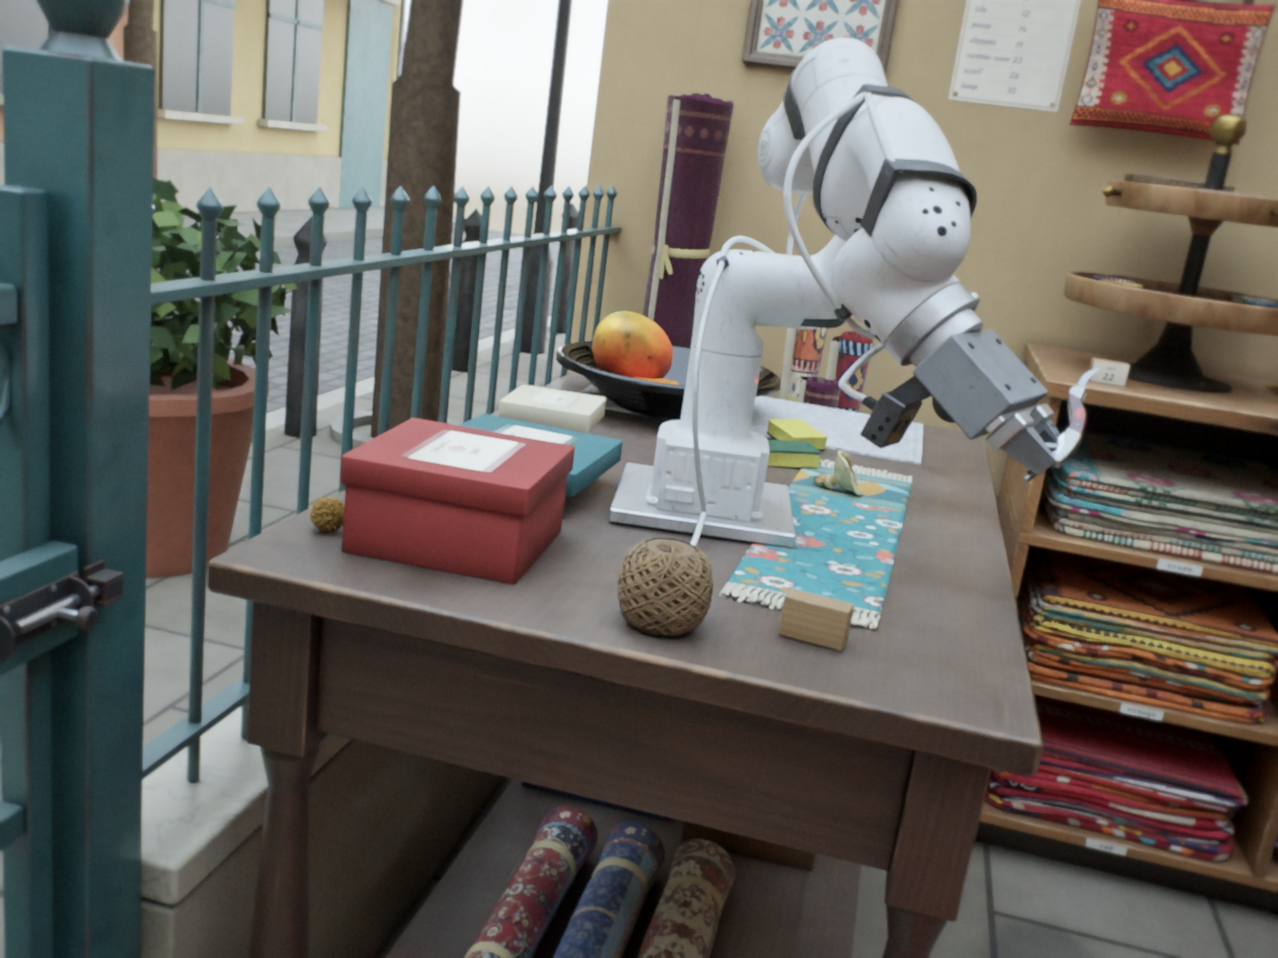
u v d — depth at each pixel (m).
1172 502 2.007
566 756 1.062
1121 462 2.155
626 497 1.330
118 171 0.927
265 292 1.239
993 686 0.996
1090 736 2.239
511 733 1.070
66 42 0.895
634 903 1.543
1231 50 2.151
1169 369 2.107
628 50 2.491
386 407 1.584
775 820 1.027
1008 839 2.238
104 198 0.917
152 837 1.177
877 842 1.009
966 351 0.886
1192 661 2.058
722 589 1.135
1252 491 2.055
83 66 0.878
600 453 1.359
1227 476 2.151
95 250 0.918
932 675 1.003
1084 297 2.074
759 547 1.269
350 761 1.508
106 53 0.910
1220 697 2.077
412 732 1.095
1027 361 2.329
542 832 1.656
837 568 1.232
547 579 1.105
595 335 1.855
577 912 1.499
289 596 1.035
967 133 2.370
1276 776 2.066
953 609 1.165
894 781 0.992
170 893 1.147
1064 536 2.058
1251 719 2.049
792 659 0.998
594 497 1.376
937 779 0.963
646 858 1.627
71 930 1.079
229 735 1.382
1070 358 2.267
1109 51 2.201
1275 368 2.334
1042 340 2.426
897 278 0.913
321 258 1.335
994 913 2.039
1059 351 2.350
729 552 1.247
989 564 1.320
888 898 0.998
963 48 2.335
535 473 1.102
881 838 1.007
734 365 1.294
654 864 1.639
